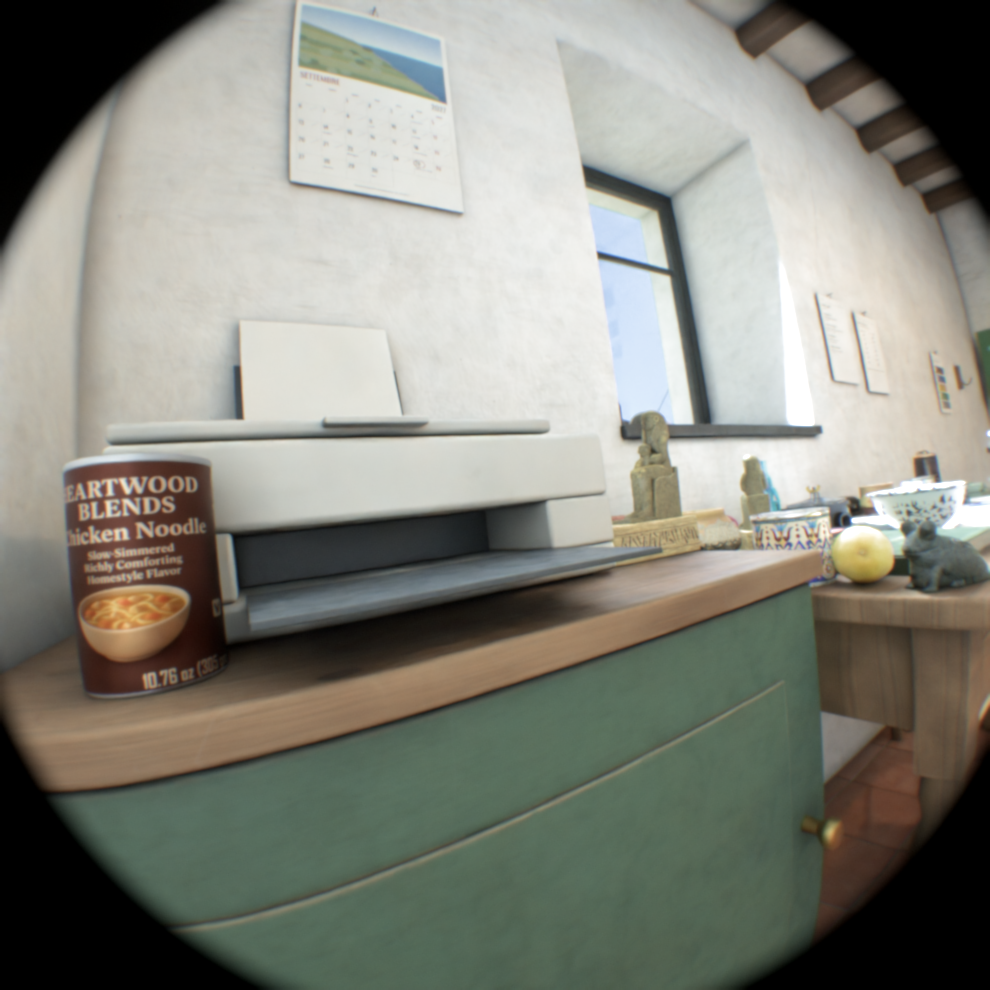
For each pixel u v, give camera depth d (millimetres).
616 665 303
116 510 209
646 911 288
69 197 442
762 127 1516
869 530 460
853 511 1297
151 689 207
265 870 192
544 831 259
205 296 625
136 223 587
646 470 549
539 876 254
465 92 888
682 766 317
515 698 265
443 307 808
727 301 1608
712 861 323
